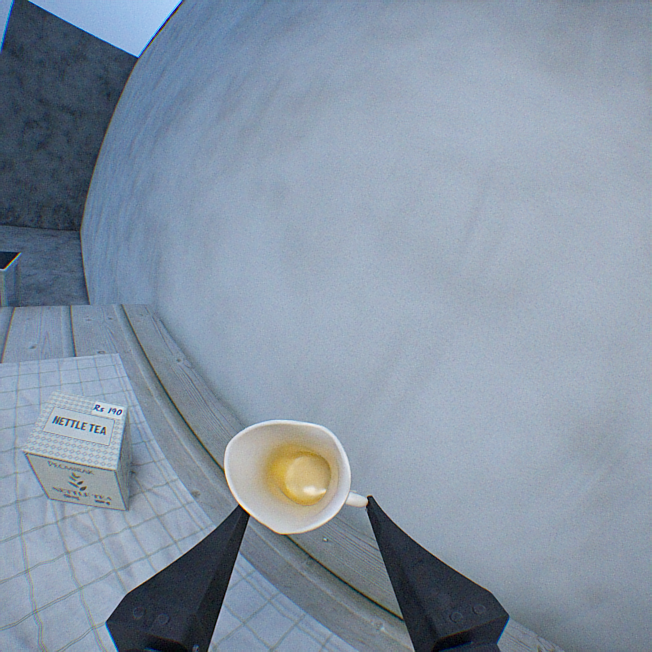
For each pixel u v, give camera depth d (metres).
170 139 0.682
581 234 0.182
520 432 0.228
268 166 0.407
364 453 0.335
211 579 0.067
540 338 0.218
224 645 0.110
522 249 0.223
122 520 0.175
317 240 0.358
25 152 1.775
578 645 0.128
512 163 0.214
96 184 2.119
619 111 0.125
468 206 0.250
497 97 0.204
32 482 0.138
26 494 0.125
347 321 0.340
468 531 0.252
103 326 0.449
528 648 0.129
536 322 0.220
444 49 0.223
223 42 0.546
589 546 0.156
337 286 0.345
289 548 0.242
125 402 0.325
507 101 0.199
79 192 2.831
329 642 0.138
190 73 0.671
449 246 0.267
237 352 0.461
